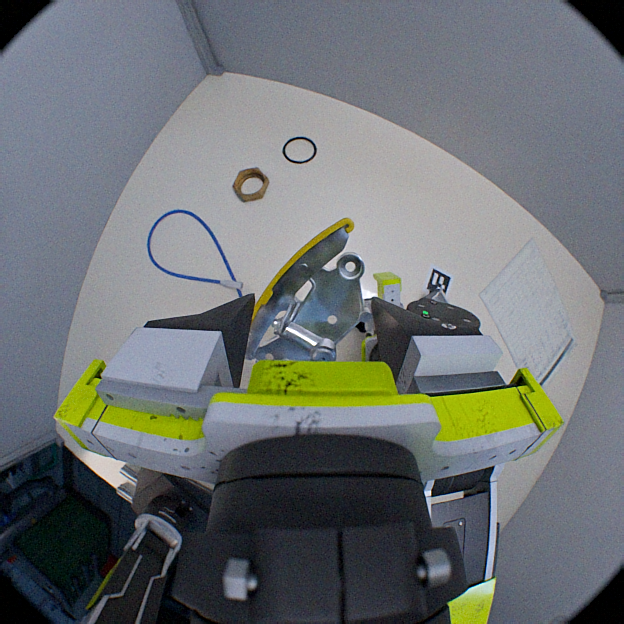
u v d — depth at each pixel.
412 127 0.392
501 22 0.111
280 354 0.168
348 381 0.057
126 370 0.070
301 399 0.055
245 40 0.298
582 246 0.360
